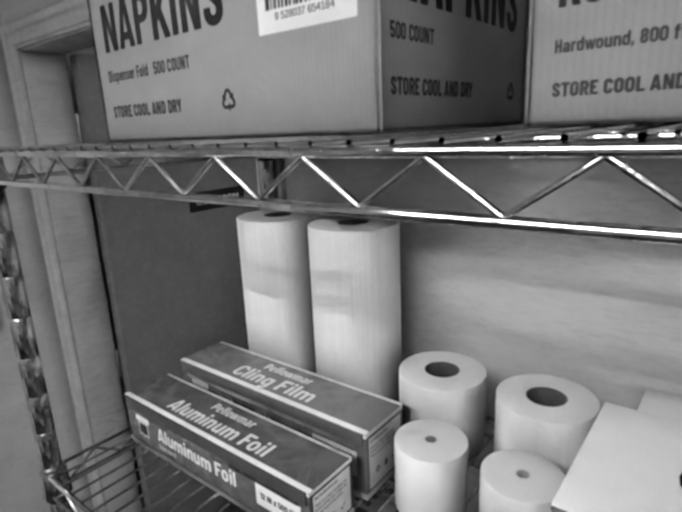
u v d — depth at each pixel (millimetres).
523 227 193
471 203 686
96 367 1692
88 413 1692
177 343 1876
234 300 2070
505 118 541
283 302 744
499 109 525
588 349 634
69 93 1521
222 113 468
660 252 562
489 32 480
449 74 431
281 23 399
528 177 632
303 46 391
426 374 635
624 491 272
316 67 388
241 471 542
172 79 502
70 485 657
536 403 559
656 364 590
